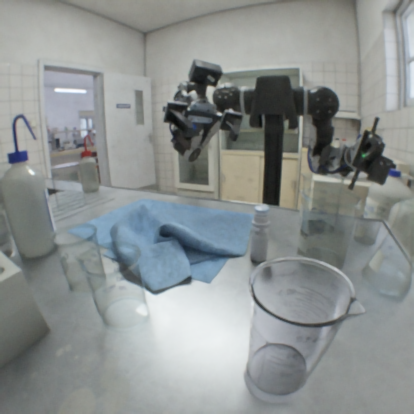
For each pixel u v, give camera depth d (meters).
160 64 3.336
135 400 0.111
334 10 1.994
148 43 3.311
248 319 0.188
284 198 2.701
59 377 0.117
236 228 0.379
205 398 0.115
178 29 3.006
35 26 1.682
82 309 0.194
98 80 2.739
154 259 0.262
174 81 3.311
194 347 0.160
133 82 3.093
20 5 1.439
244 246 0.318
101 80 2.738
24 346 0.133
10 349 0.120
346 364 0.126
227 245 0.319
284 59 2.516
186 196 0.579
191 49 3.028
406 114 1.011
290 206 2.692
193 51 3.026
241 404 0.110
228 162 2.892
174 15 2.724
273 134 0.661
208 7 2.525
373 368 0.115
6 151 1.771
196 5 2.461
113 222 0.417
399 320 0.152
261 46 2.586
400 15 1.023
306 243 0.249
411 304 0.166
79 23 2.166
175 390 0.121
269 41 2.516
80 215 0.457
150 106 3.465
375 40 1.420
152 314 0.196
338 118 2.437
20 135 1.887
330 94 0.536
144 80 3.248
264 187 0.721
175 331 0.176
